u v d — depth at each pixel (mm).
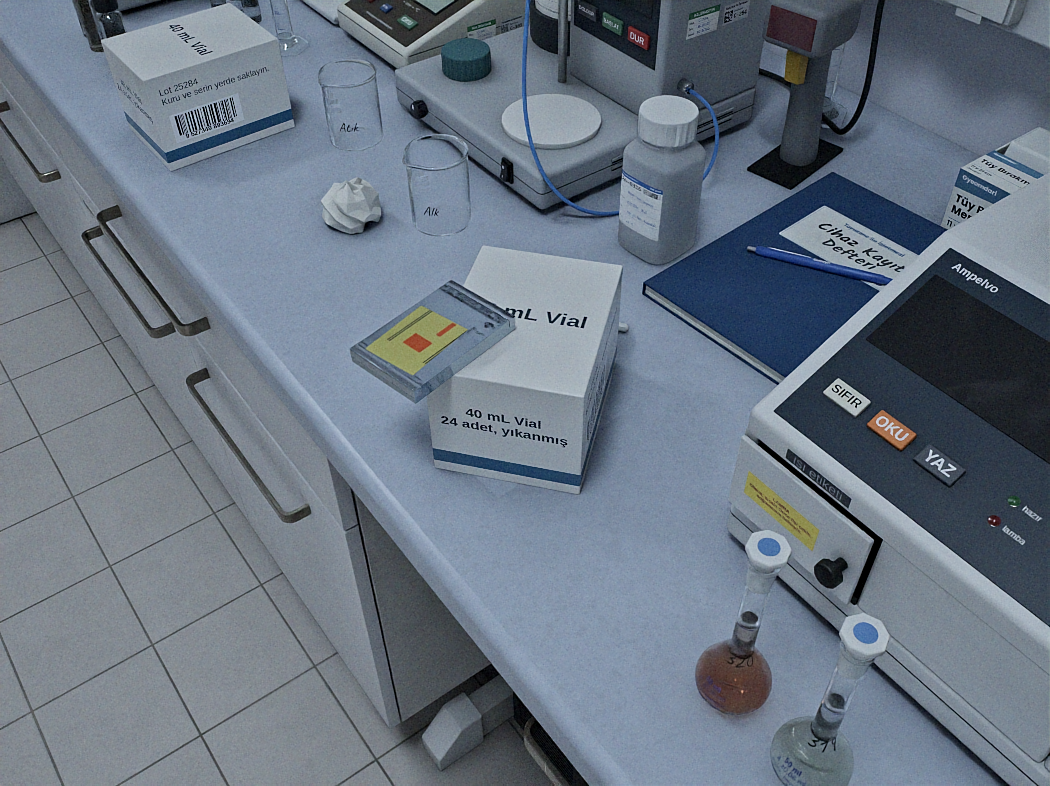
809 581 650
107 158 1085
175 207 1017
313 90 1188
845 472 582
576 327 723
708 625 667
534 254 785
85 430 2015
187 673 1628
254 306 905
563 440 708
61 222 1965
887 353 611
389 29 1204
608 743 609
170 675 1626
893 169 1060
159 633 1682
